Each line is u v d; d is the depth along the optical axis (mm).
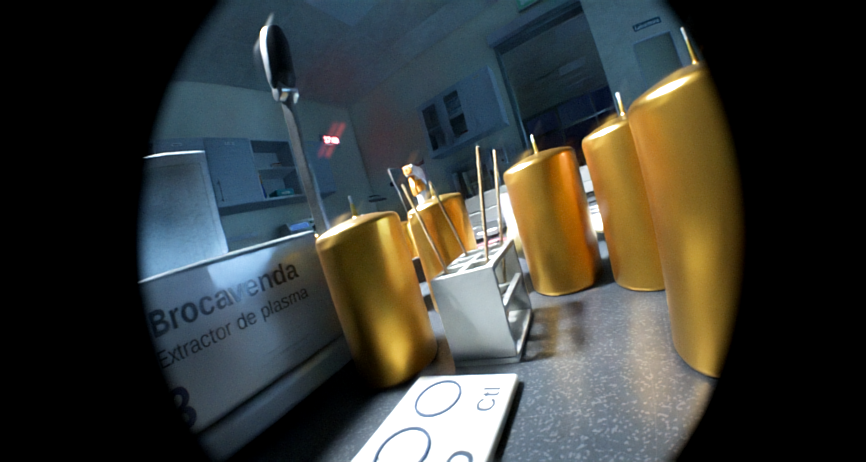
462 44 3044
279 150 2724
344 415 174
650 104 91
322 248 187
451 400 144
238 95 2497
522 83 5581
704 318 90
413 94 3437
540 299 241
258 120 2658
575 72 5923
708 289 87
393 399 174
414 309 199
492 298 164
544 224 226
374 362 186
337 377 235
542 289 244
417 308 202
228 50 2013
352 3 2151
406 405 153
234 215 2279
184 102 2001
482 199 168
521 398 134
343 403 189
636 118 102
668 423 85
